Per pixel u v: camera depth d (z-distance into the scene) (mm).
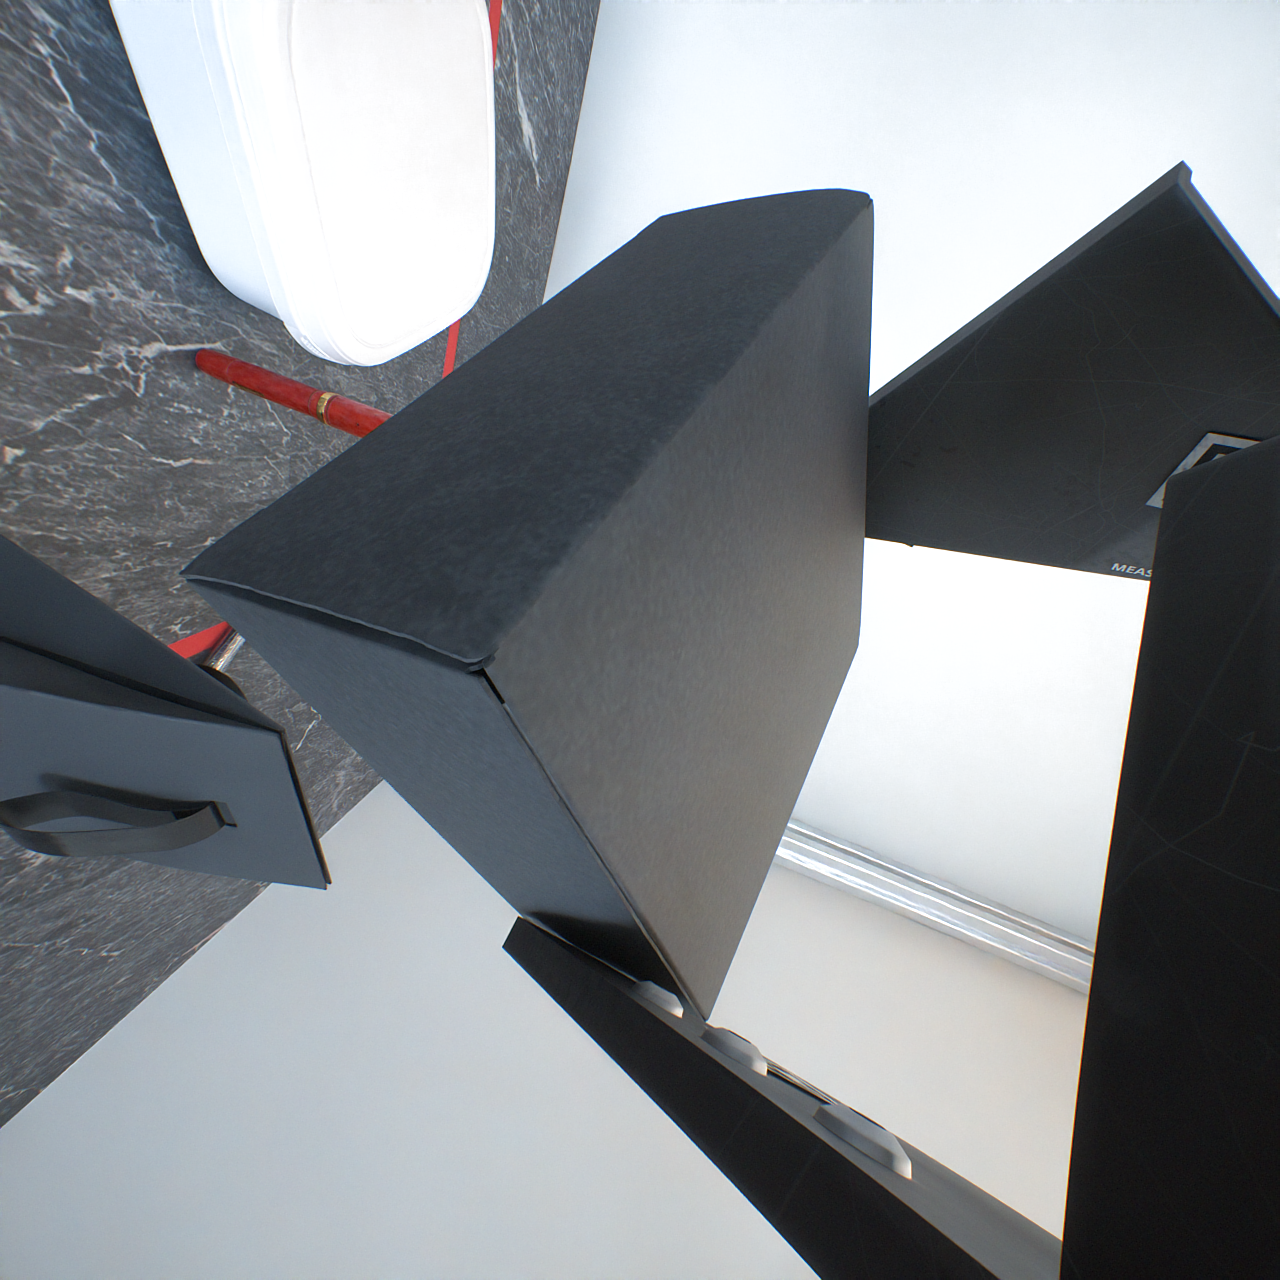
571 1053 467
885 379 539
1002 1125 524
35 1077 361
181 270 263
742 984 563
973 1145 502
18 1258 319
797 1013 554
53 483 248
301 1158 373
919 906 700
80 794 193
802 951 616
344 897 519
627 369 53
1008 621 592
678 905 68
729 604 62
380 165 250
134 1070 387
